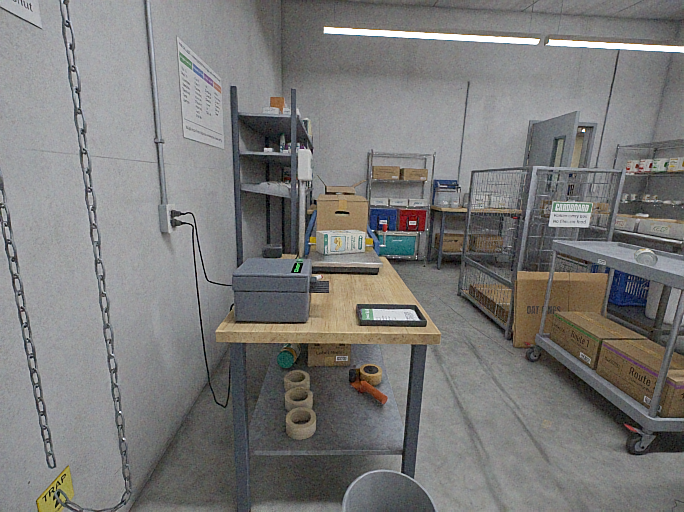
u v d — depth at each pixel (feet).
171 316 4.769
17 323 2.394
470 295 10.974
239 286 3.253
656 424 4.719
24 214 2.429
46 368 2.651
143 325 4.043
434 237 16.689
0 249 2.257
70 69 1.720
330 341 3.244
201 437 4.940
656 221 7.233
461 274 11.413
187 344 5.344
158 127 4.184
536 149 15.291
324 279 4.934
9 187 2.310
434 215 16.442
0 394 2.281
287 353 5.329
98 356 3.255
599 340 5.979
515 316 8.043
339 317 3.577
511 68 15.094
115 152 3.441
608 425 5.481
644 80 15.447
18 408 2.417
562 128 13.486
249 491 3.800
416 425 3.614
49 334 2.672
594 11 14.271
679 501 4.178
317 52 14.622
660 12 14.080
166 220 4.364
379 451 3.832
